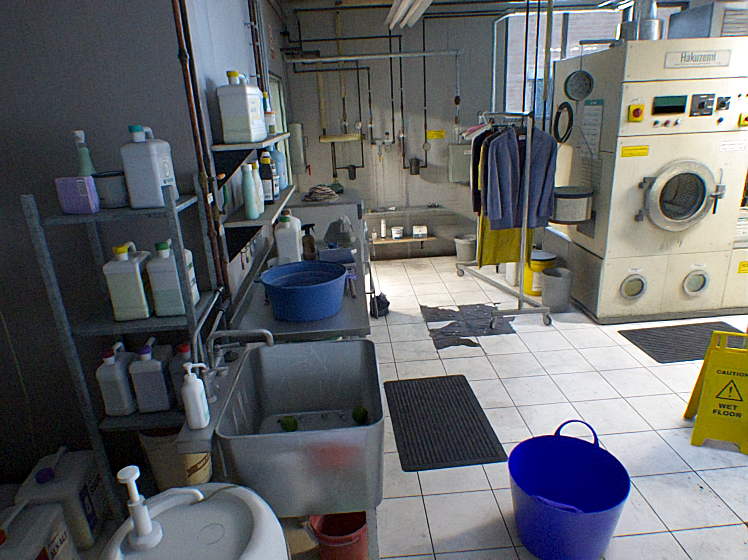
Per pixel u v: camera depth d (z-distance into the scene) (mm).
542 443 2176
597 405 2925
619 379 3181
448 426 2799
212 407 1547
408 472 2475
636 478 2343
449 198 5786
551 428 2744
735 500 2176
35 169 2029
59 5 1836
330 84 5302
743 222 3910
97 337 2293
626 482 1911
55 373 2343
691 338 3643
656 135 3498
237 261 2447
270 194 2558
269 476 1459
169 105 1976
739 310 3968
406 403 3042
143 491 2268
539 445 2176
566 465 2182
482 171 3877
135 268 1877
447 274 5359
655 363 3344
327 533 1863
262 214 2339
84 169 1922
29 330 2263
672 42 3295
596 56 3697
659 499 2211
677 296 3934
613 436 2647
